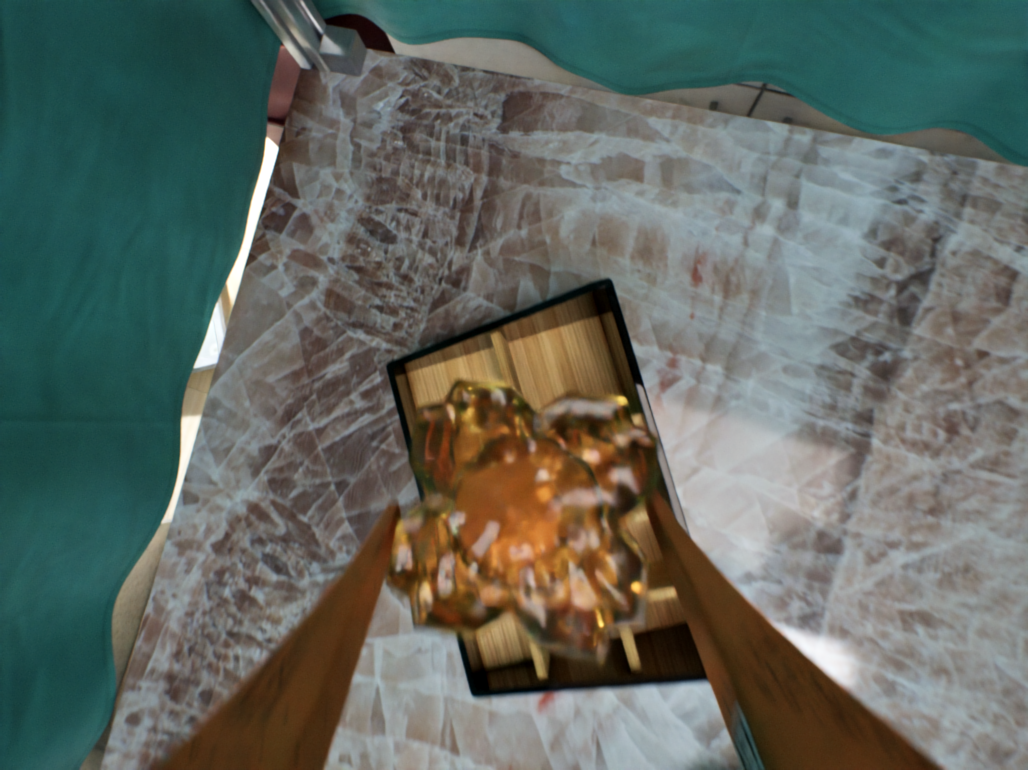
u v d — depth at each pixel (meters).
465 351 0.439
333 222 0.493
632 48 0.411
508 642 0.436
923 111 0.407
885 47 0.364
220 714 0.112
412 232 0.483
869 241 0.435
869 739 0.097
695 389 0.444
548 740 0.441
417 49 0.701
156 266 0.426
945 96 0.390
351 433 0.478
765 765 0.097
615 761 0.434
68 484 0.387
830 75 0.409
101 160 0.355
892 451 0.423
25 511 0.361
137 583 1.393
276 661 0.124
